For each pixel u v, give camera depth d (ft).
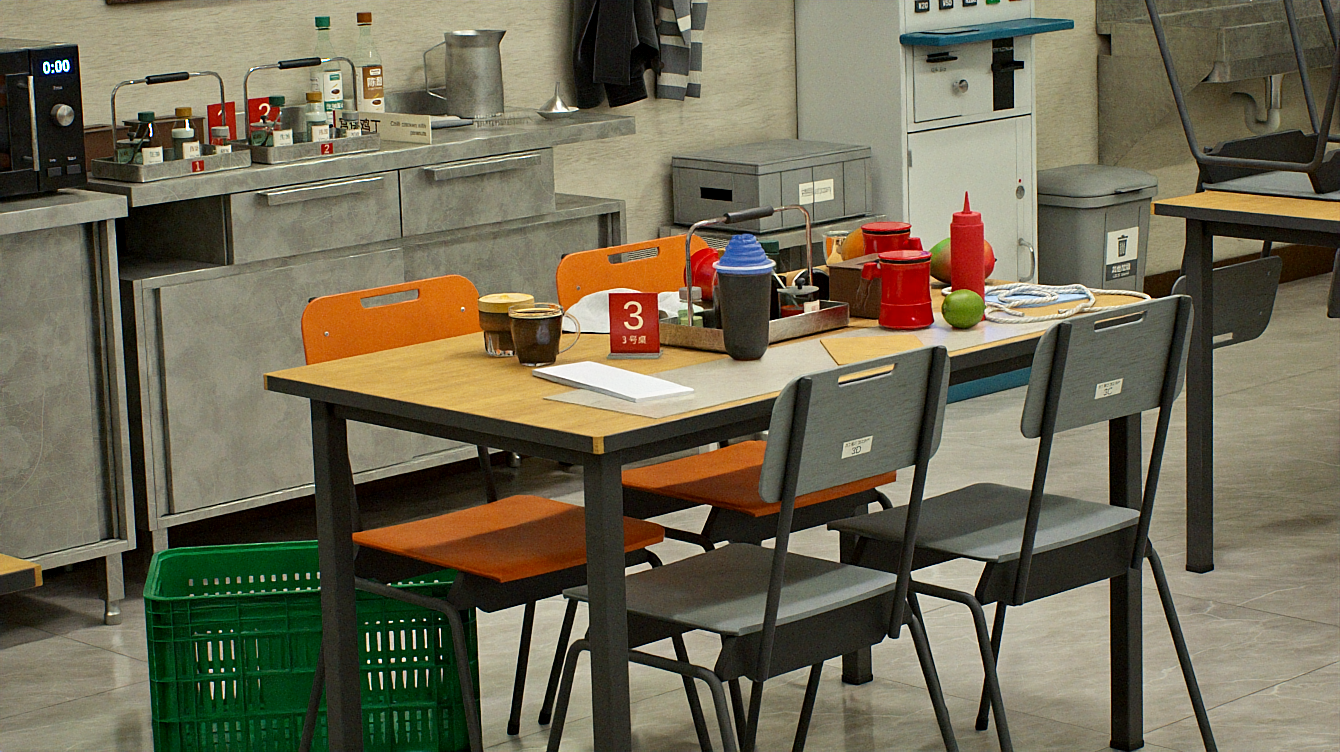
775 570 14.747
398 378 15.859
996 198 27.311
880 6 26.343
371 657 17.841
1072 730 18.056
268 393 21.907
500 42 24.847
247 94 23.240
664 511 18.362
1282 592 20.785
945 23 26.606
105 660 20.122
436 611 17.781
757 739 18.085
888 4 26.277
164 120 22.152
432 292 17.486
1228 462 24.512
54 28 22.050
